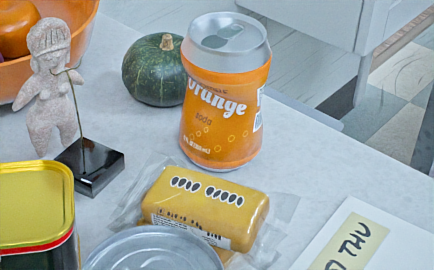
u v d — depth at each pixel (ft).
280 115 1.955
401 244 1.580
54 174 1.450
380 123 6.027
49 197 1.391
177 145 1.827
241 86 1.569
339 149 1.851
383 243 1.580
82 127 1.864
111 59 2.132
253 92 1.597
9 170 1.455
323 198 1.699
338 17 3.561
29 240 1.292
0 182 1.421
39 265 1.318
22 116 1.887
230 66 1.535
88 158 1.692
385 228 1.615
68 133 1.745
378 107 6.212
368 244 1.572
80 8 2.095
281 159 1.806
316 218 1.644
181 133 1.739
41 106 1.635
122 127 1.874
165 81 1.850
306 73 5.171
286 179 1.746
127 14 3.299
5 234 1.301
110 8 3.188
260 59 1.564
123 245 1.102
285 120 1.938
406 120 6.082
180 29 3.685
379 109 6.189
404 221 1.638
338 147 1.857
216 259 1.082
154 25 3.497
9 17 1.981
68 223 1.334
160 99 1.877
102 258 1.079
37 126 1.656
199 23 1.637
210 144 1.680
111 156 1.702
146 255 1.088
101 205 1.639
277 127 1.911
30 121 1.653
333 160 1.814
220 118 1.662
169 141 1.838
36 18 2.033
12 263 1.301
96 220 1.600
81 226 1.583
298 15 3.722
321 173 1.771
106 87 2.015
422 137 5.324
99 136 1.839
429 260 1.547
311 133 1.898
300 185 1.731
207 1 3.767
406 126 6.014
